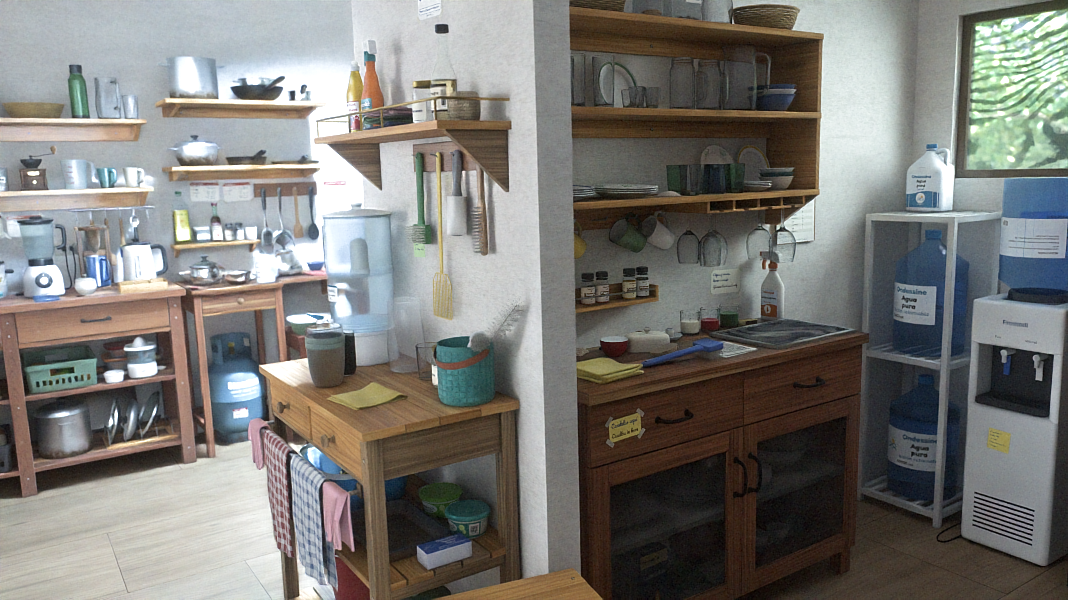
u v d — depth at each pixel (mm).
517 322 2032
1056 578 2799
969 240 3334
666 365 2364
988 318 2906
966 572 2856
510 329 1985
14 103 3843
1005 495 2925
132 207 4307
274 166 4438
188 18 4389
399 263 2587
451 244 2279
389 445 1900
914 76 3442
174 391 4497
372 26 2558
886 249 3474
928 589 2750
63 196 4141
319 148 4866
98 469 4119
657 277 2762
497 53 1971
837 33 3134
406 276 2554
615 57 2556
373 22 2548
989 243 3268
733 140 2888
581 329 2606
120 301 3876
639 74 2617
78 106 4024
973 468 3013
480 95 2059
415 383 2250
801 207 2894
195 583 2929
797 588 2780
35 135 4044
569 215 1950
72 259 4217
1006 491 2921
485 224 2058
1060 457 2800
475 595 1895
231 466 4109
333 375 2222
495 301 2111
